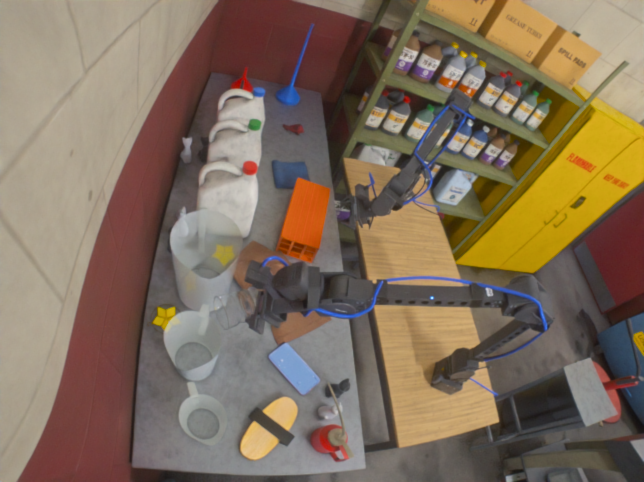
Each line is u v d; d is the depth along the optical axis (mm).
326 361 1018
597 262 3311
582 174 1962
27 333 271
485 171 1957
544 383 1869
